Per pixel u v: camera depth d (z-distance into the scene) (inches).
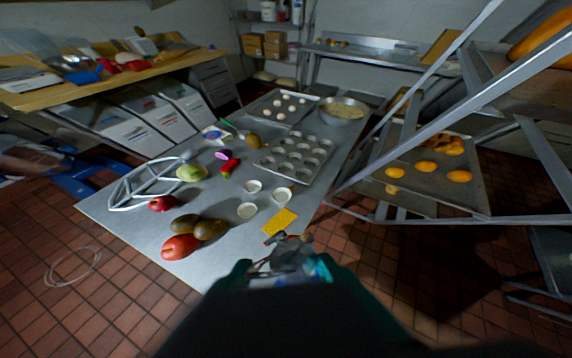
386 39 65.63
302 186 19.92
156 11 53.63
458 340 33.59
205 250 14.79
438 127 10.83
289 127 27.90
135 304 35.37
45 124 47.46
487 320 35.86
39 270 38.71
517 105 8.38
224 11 71.55
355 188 29.27
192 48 55.25
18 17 35.91
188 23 62.91
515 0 46.68
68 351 30.62
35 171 37.67
